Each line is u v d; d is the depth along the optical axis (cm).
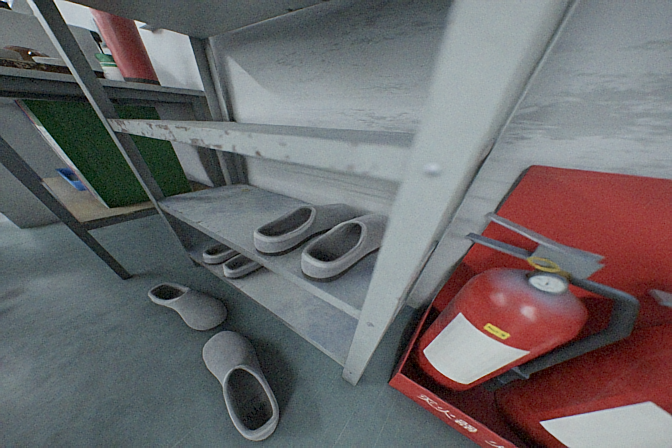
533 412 34.3
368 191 52.3
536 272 25.1
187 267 79.2
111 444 36.2
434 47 31.6
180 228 71.1
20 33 56.9
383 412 41.7
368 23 34.6
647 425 23.0
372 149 14.8
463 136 11.1
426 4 29.8
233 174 76.9
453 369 36.7
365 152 15.2
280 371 47.7
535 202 32.5
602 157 28.1
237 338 50.3
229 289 69.9
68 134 53.2
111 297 65.0
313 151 17.9
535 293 25.3
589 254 23.3
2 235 94.3
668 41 21.5
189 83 69.8
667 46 21.7
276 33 44.2
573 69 25.7
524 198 33.0
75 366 47.1
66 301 63.0
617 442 25.9
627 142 26.3
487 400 42.8
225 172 87.9
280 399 43.0
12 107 84.0
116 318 58.4
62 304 62.0
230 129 24.9
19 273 73.0
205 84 58.1
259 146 21.5
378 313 24.8
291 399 43.0
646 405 22.7
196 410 40.9
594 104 26.2
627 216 27.8
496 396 42.7
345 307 29.5
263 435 35.8
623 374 24.4
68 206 66.3
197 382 45.2
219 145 25.7
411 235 16.3
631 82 23.9
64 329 54.9
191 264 80.2
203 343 52.9
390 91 38.0
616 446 26.2
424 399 40.2
